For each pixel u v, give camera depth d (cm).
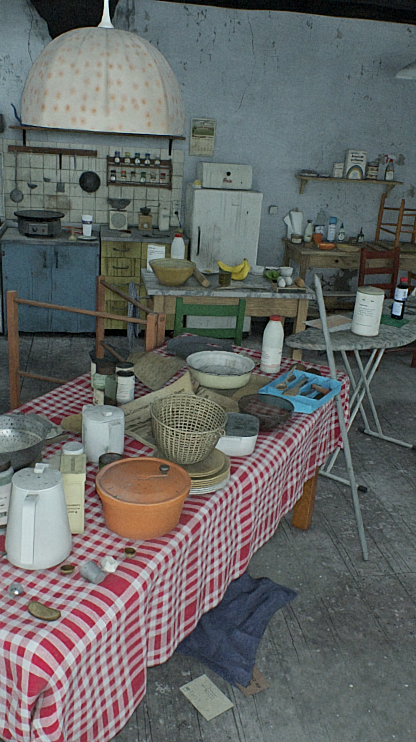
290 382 276.2
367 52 570.8
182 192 588.5
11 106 542.8
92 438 207.7
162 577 170.4
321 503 342.8
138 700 171.2
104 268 544.7
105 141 563.5
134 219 589.7
